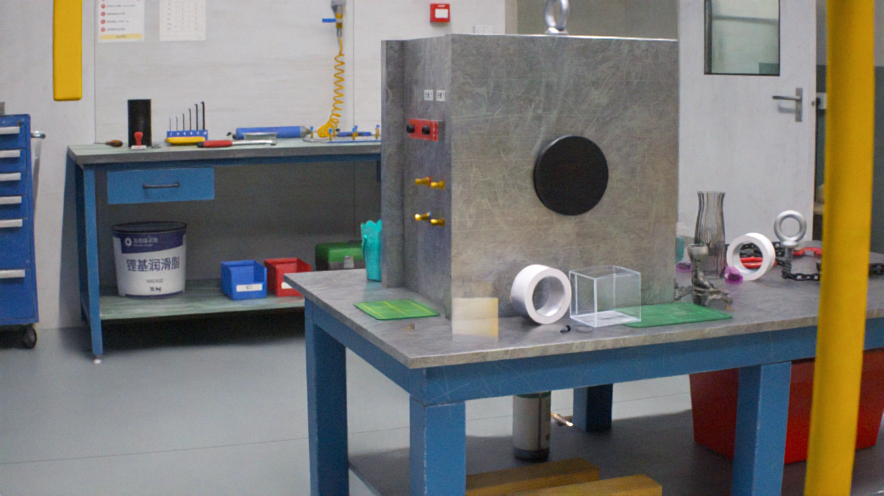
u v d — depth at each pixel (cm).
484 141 219.7
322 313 260.1
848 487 60.1
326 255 490.0
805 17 508.9
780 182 534.8
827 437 59.4
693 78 588.0
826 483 59.7
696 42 583.1
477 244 222.1
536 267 220.7
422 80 241.1
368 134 516.5
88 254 429.6
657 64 231.4
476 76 217.3
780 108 530.5
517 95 220.9
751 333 224.9
